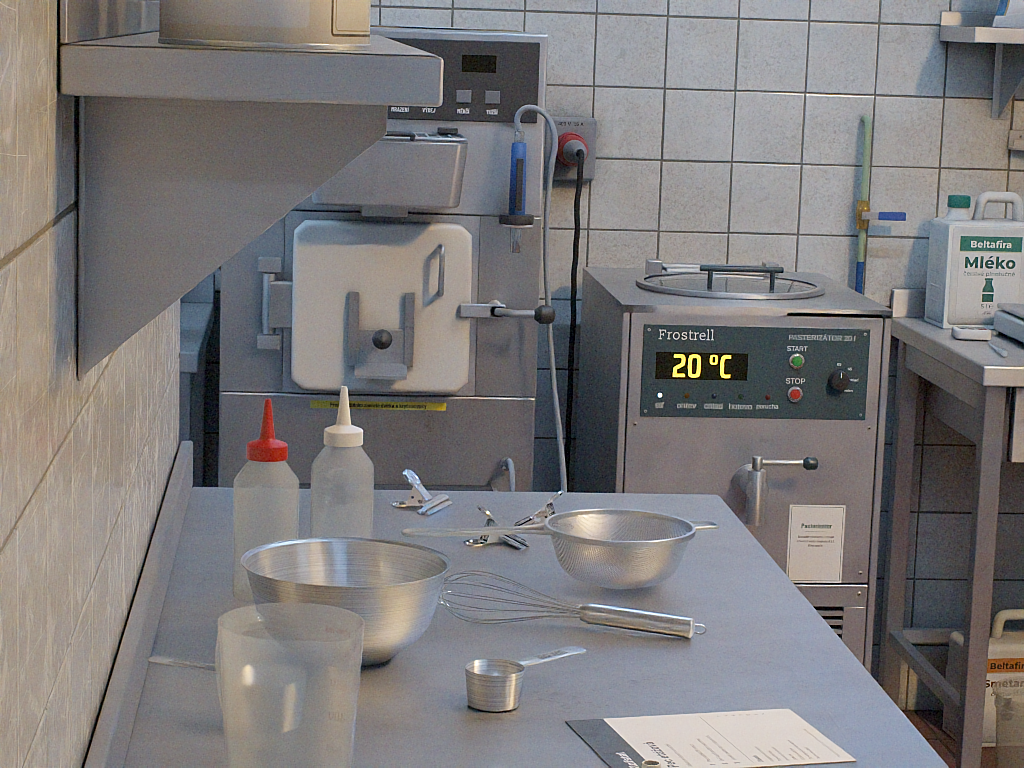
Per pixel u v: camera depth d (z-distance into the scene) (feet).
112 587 6.328
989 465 14.157
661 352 13.725
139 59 4.695
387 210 12.922
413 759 6.211
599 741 6.406
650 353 13.721
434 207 12.680
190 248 5.216
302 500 9.448
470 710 6.668
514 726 6.531
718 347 13.754
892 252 16.149
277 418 13.321
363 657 6.999
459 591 8.044
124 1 6.104
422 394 13.377
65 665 5.075
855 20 15.860
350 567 7.454
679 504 9.625
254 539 8.725
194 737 6.335
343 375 13.144
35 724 4.510
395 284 13.087
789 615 7.868
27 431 4.289
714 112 15.873
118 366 6.396
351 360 13.093
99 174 5.171
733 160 15.940
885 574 16.402
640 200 15.925
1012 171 16.139
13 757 4.167
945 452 16.422
